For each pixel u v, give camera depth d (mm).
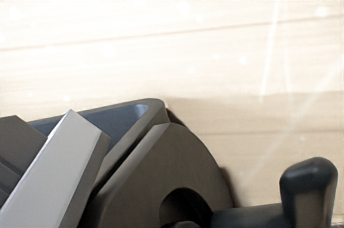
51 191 56
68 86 117
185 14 103
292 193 82
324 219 87
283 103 103
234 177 113
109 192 74
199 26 103
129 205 76
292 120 104
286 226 91
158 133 90
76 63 115
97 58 112
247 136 108
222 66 104
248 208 100
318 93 100
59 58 115
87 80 115
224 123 109
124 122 112
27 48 117
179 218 101
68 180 59
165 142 90
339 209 108
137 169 80
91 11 109
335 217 94
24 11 114
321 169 79
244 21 99
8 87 123
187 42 105
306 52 98
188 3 102
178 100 110
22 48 117
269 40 99
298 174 81
